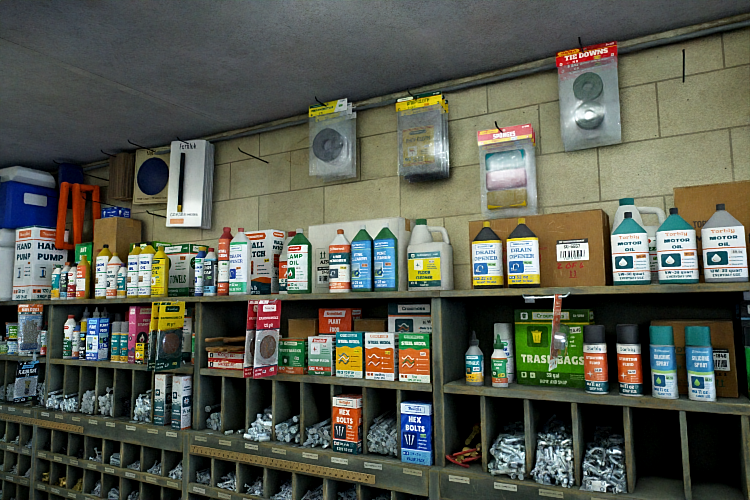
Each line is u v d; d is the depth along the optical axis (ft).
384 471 6.006
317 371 6.804
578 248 5.759
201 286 7.974
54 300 9.646
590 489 5.055
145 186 10.079
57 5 5.411
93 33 5.973
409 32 6.042
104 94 7.689
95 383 9.374
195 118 8.720
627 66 6.288
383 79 7.299
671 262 4.927
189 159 9.201
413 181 7.467
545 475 5.263
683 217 5.301
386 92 7.750
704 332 4.812
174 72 6.996
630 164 6.180
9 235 10.535
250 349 6.786
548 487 5.147
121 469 8.179
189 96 7.802
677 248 4.917
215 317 8.106
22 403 10.066
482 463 5.653
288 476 7.217
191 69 6.914
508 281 5.701
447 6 5.522
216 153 9.529
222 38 6.123
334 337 6.813
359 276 6.586
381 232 6.559
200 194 9.093
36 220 11.004
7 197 10.573
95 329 9.132
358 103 8.056
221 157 9.459
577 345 5.616
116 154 10.337
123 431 8.232
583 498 4.982
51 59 6.579
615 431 5.848
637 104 6.199
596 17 5.774
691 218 5.265
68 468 8.876
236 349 7.453
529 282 5.569
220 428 7.651
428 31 6.025
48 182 11.284
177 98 7.872
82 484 8.637
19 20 5.684
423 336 6.119
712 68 5.858
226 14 5.619
